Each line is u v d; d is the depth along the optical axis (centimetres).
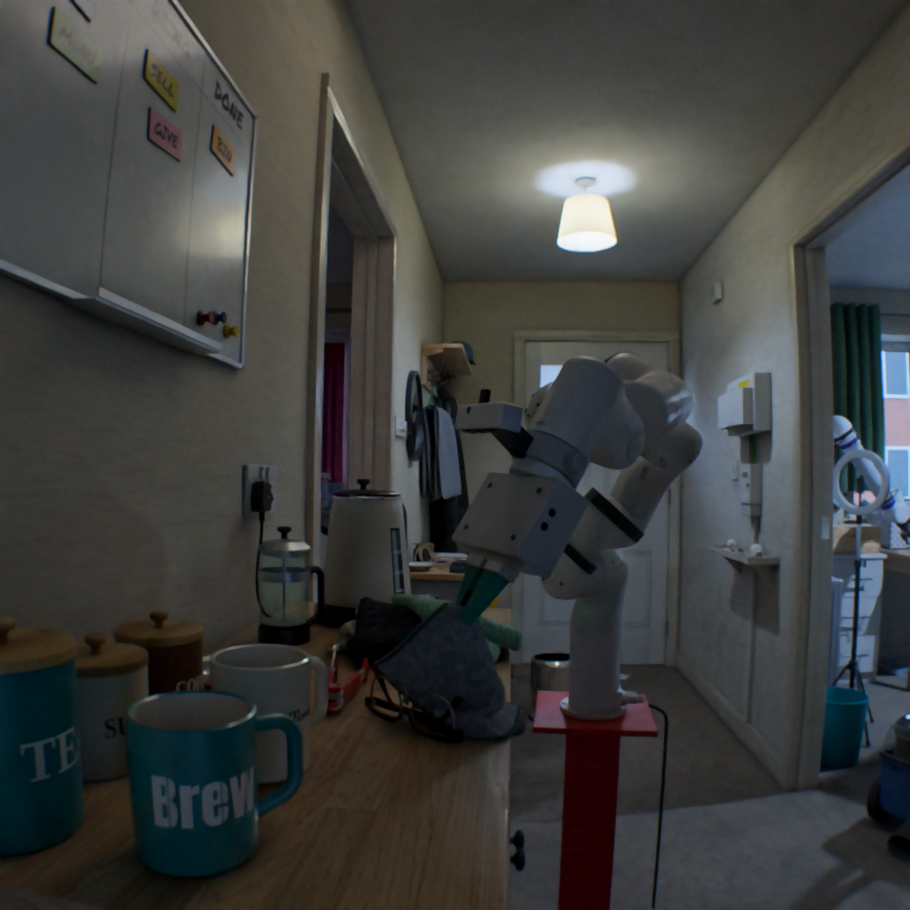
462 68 200.9
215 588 100.9
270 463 125.4
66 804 40.2
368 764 56.3
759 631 276.5
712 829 207.7
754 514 279.7
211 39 92.5
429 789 51.6
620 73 200.2
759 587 279.1
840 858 181.6
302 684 53.5
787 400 252.4
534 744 289.7
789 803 221.6
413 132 242.9
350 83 178.8
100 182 67.2
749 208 288.9
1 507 55.1
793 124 222.1
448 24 178.7
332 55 159.2
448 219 330.3
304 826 44.9
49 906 33.3
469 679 66.5
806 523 235.5
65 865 36.9
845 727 246.0
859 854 182.4
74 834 40.7
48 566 61.7
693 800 230.0
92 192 65.9
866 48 173.4
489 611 127.1
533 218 326.7
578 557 115.6
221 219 98.8
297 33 131.5
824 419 236.1
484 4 169.6
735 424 280.3
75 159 62.4
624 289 426.3
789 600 246.2
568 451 69.0
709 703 338.0
